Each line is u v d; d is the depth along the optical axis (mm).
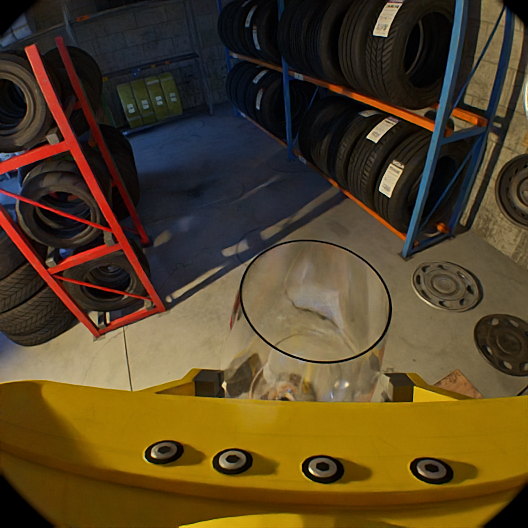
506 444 56
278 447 62
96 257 1457
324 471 53
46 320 1704
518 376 1329
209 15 4146
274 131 3262
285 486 50
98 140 1773
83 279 1600
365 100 1880
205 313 1841
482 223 2023
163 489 51
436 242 2088
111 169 1914
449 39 1618
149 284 1696
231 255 2201
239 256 2185
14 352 1738
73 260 1412
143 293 1830
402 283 1857
